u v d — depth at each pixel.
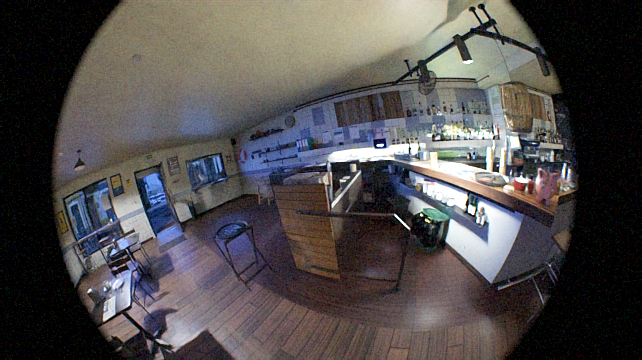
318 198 1.224
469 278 0.731
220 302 1.121
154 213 5.399
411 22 0.669
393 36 0.966
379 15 0.680
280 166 4.579
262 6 0.523
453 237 1.192
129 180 2.013
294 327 0.892
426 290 0.913
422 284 1.002
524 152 0.824
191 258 1.920
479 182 0.759
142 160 2.428
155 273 1.286
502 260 0.418
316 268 1.467
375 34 0.979
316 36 1.028
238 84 1.668
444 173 1.239
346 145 2.980
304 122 3.605
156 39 0.300
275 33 0.883
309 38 1.049
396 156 2.491
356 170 2.334
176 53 0.583
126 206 1.853
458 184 1.035
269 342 0.720
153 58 0.441
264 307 1.126
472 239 0.877
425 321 0.614
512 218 0.408
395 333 0.635
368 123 2.875
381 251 1.705
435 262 1.184
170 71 0.739
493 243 0.582
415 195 2.085
